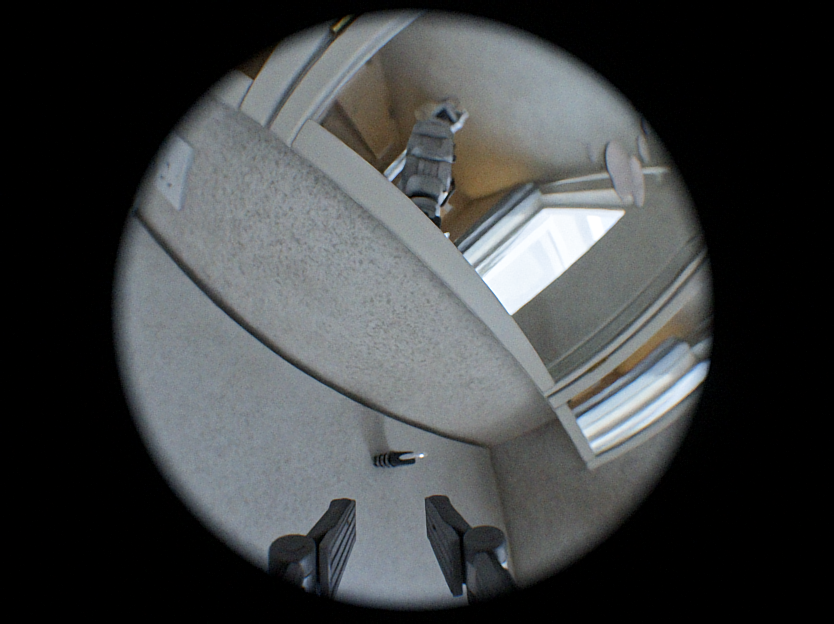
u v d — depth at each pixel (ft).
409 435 0.860
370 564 0.268
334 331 0.625
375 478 0.558
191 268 0.475
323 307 0.570
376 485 0.536
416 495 0.597
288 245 0.454
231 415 0.358
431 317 0.580
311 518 0.306
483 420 1.013
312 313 0.585
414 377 0.751
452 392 0.814
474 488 0.829
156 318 0.278
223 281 0.515
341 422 0.655
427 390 0.805
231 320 0.539
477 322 0.587
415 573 0.290
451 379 0.756
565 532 0.460
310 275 0.508
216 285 0.524
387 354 0.677
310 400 0.623
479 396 0.839
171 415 0.211
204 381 0.344
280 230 0.428
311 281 0.519
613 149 0.194
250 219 0.401
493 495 0.865
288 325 0.620
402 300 0.549
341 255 0.475
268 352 0.607
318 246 0.460
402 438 0.814
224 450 0.279
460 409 0.914
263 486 0.291
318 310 0.577
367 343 0.650
